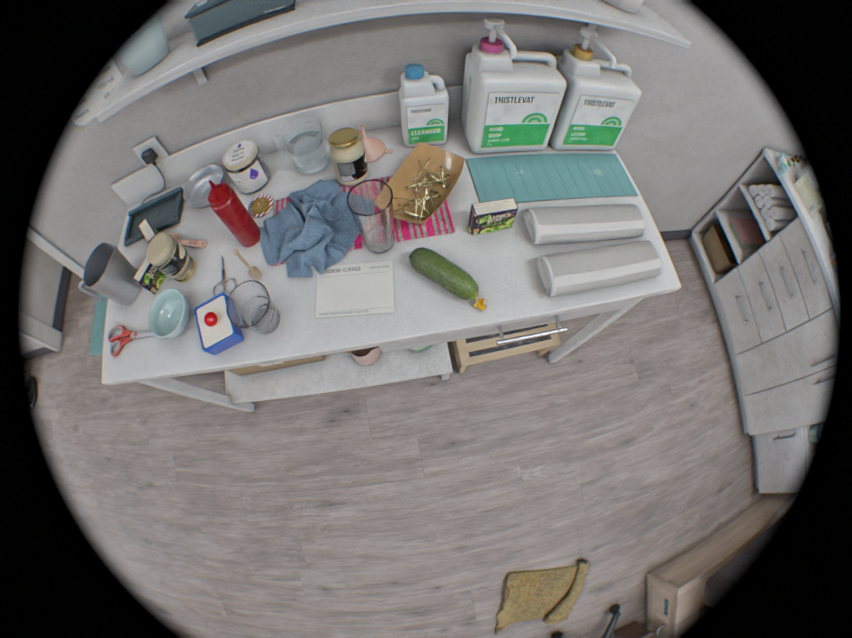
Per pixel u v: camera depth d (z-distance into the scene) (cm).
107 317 67.5
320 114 74.6
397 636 113.5
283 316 67.5
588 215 70.0
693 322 160.9
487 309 67.8
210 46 36.4
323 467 141.0
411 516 134.5
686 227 164.3
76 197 65.3
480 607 119.1
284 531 130.5
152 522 125.3
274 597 118.1
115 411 144.3
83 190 64.8
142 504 128.2
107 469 132.3
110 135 54.8
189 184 74.7
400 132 82.9
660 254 66.9
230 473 138.2
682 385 150.2
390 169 78.8
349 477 139.8
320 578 123.4
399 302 68.3
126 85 36.2
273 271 70.6
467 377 153.7
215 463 139.3
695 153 103.0
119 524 121.5
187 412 146.7
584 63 57.4
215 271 70.9
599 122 70.6
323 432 145.9
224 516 130.9
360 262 71.0
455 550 129.2
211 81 56.2
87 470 130.1
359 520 133.6
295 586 121.1
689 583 90.1
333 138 66.2
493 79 58.9
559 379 152.9
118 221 84.0
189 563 119.8
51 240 73.5
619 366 154.3
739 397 145.3
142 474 134.0
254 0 33.6
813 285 83.3
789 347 101.7
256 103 66.8
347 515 134.2
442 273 65.5
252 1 33.6
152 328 61.9
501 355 133.8
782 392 106.0
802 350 92.8
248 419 146.9
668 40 41.1
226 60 52.7
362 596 121.0
